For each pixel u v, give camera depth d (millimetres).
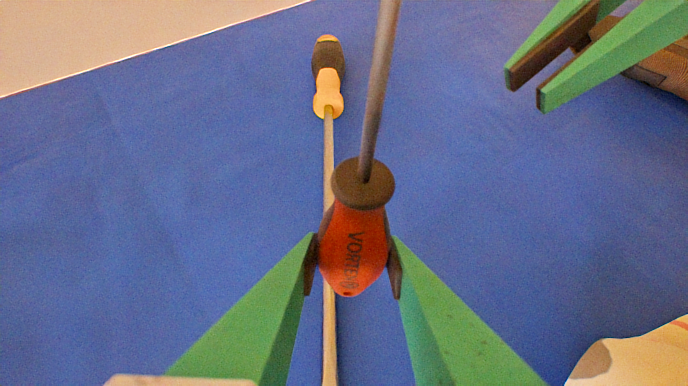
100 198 259
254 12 440
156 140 299
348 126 306
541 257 222
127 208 252
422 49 388
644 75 296
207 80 356
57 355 189
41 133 307
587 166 271
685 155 277
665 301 202
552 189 257
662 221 237
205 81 355
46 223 245
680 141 287
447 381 61
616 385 126
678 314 197
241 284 213
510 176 266
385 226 111
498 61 369
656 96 326
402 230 236
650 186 257
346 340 191
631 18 95
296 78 355
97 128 310
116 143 297
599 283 210
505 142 290
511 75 110
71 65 361
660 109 314
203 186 265
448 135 296
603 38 97
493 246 227
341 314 201
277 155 285
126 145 295
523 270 216
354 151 286
